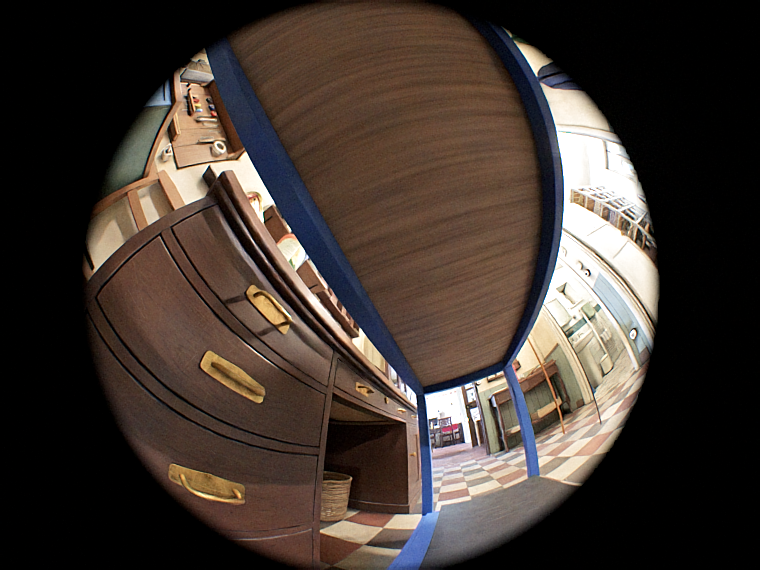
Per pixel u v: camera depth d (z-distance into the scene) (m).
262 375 0.184
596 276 0.456
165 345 0.069
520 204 0.175
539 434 0.646
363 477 0.516
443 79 0.079
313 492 0.120
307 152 0.156
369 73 0.084
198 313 0.123
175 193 0.277
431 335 0.374
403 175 0.177
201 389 0.092
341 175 0.179
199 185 0.436
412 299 0.303
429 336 0.377
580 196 0.713
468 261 0.249
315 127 0.135
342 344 0.395
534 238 0.205
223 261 0.175
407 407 0.847
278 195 0.159
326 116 0.126
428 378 0.557
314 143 0.149
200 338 0.116
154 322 0.062
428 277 0.272
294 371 0.246
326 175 0.178
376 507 0.325
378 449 0.650
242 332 0.180
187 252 0.117
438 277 0.271
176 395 0.058
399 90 0.101
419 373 0.519
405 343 0.394
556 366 1.019
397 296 0.299
